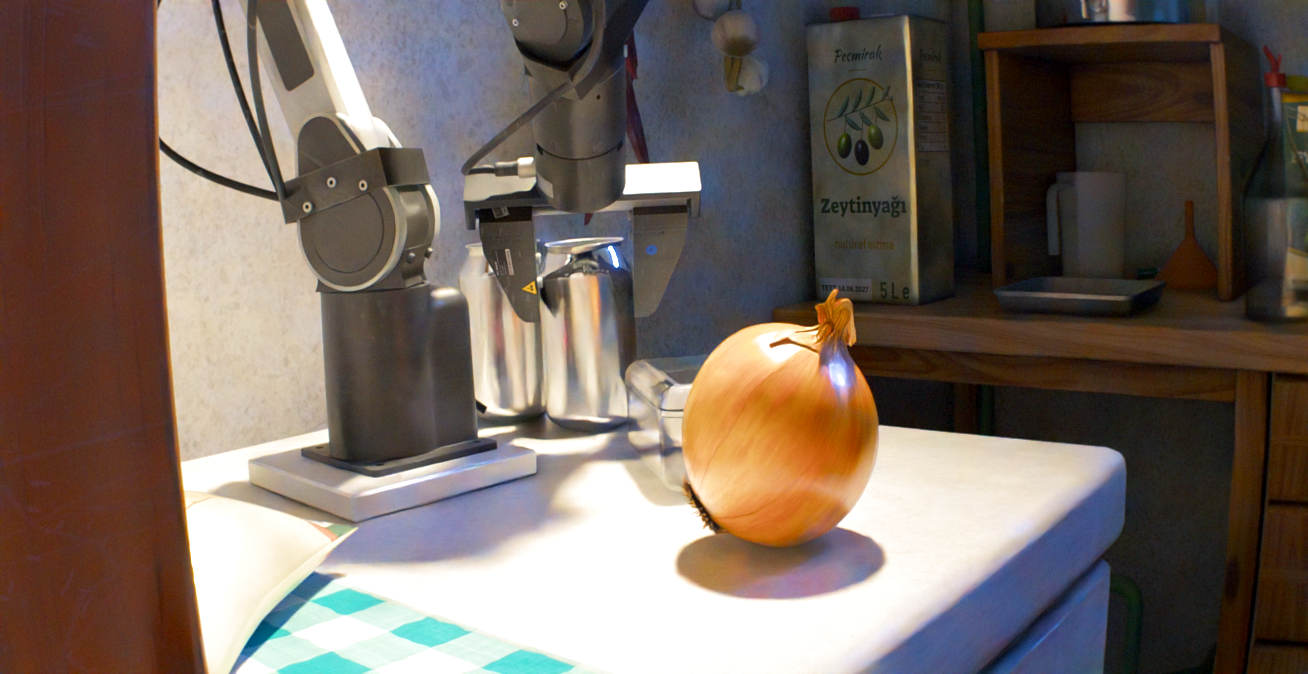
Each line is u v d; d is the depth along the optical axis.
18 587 0.114
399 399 0.674
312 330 0.955
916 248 1.400
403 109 1.017
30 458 0.116
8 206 0.113
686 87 1.316
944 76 1.443
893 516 0.586
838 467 0.512
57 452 0.119
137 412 0.127
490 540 0.585
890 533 0.559
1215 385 1.146
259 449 0.807
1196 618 1.645
